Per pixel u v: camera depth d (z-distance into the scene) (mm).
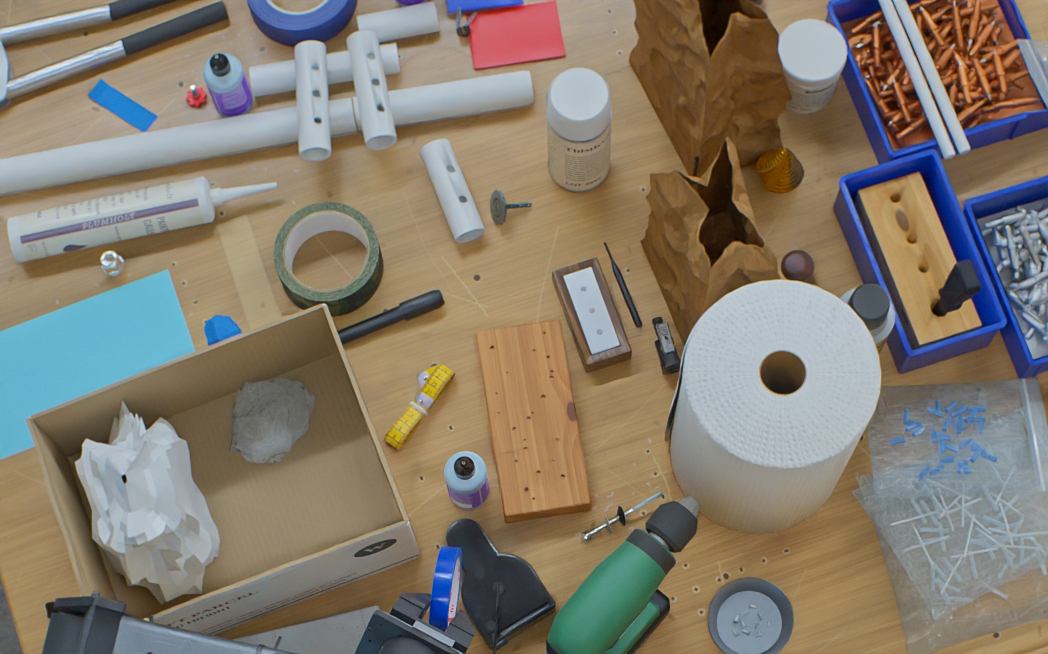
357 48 2355
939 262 2321
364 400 2363
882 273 2356
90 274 2383
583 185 2376
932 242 2325
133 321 2375
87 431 2295
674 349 2336
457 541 2317
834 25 2357
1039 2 2433
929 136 2386
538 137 2406
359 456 2351
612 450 2356
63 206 2353
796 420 2049
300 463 2349
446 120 2409
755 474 2083
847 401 2052
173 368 2210
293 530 2339
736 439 2046
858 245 2340
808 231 2392
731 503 2229
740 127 2333
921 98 2333
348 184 2398
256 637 2309
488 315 2377
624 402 2364
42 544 2340
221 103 2360
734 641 2325
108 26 2426
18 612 2330
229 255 2386
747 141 2358
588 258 2387
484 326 2375
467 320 2376
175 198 2343
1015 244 2328
